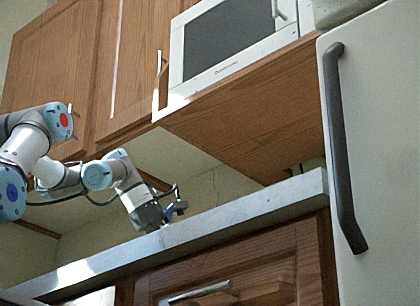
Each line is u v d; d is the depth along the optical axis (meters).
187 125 1.620
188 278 1.099
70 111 2.004
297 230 0.989
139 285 1.171
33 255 2.355
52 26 2.390
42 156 1.323
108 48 2.077
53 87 2.217
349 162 0.886
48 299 1.339
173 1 1.936
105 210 2.282
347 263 0.831
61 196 1.545
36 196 2.199
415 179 0.813
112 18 2.130
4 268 2.253
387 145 0.858
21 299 1.105
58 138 1.330
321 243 0.963
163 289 1.129
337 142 0.866
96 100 2.049
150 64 1.895
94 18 2.207
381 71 0.909
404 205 0.810
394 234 0.804
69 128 1.356
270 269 1.003
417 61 0.877
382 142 0.864
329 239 0.972
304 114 1.580
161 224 1.555
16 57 2.487
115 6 2.146
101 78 2.038
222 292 1.041
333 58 0.931
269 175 1.824
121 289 1.220
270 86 1.490
